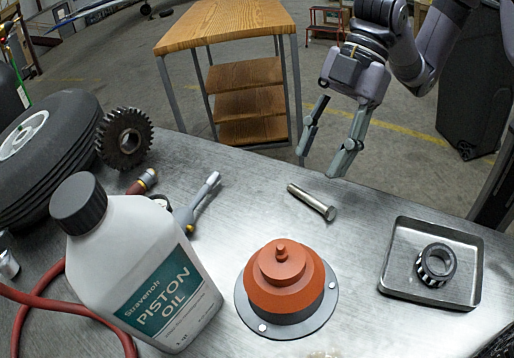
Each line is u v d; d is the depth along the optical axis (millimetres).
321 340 271
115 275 168
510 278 249
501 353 121
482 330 218
